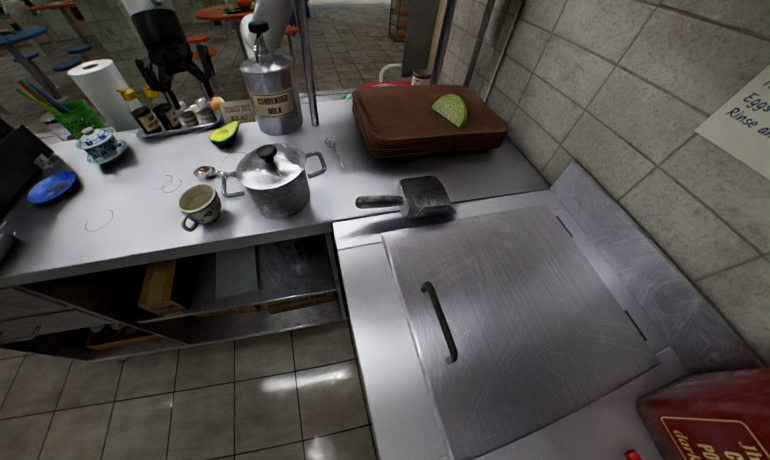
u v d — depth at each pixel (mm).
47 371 971
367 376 346
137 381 997
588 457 283
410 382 343
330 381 1082
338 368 1119
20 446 796
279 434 938
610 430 302
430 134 586
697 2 279
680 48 310
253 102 603
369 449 927
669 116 344
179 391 995
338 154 625
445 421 298
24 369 962
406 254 451
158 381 1008
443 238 476
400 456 287
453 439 286
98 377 985
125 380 993
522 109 661
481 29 680
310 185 567
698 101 305
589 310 396
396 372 351
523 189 602
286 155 460
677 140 340
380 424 308
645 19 342
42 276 412
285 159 452
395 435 301
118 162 596
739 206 282
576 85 490
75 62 2266
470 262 447
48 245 432
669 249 375
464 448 279
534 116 625
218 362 1087
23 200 500
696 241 336
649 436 295
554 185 592
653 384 338
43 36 4107
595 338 367
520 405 310
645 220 408
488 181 610
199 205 494
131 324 692
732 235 293
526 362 345
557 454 287
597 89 449
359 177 590
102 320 614
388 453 288
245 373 1071
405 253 452
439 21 960
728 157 285
